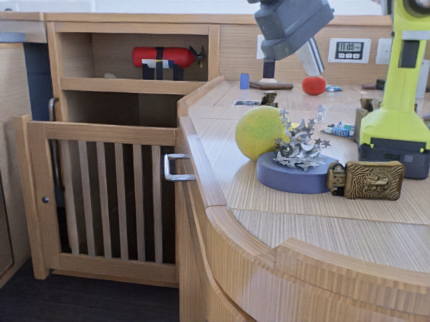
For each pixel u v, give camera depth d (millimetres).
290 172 391
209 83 1168
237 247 294
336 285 236
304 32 534
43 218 1481
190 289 900
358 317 234
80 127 1343
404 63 430
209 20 1394
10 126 1450
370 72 1374
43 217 1479
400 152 436
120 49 1797
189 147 557
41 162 1409
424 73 1069
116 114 2153
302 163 420
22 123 1364
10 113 1447
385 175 373
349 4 1526
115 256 2280
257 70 1435
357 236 311
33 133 1379
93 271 1517
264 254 267
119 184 1389
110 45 1799
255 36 1401
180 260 882
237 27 1401
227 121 732
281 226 325
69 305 1415
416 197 391
